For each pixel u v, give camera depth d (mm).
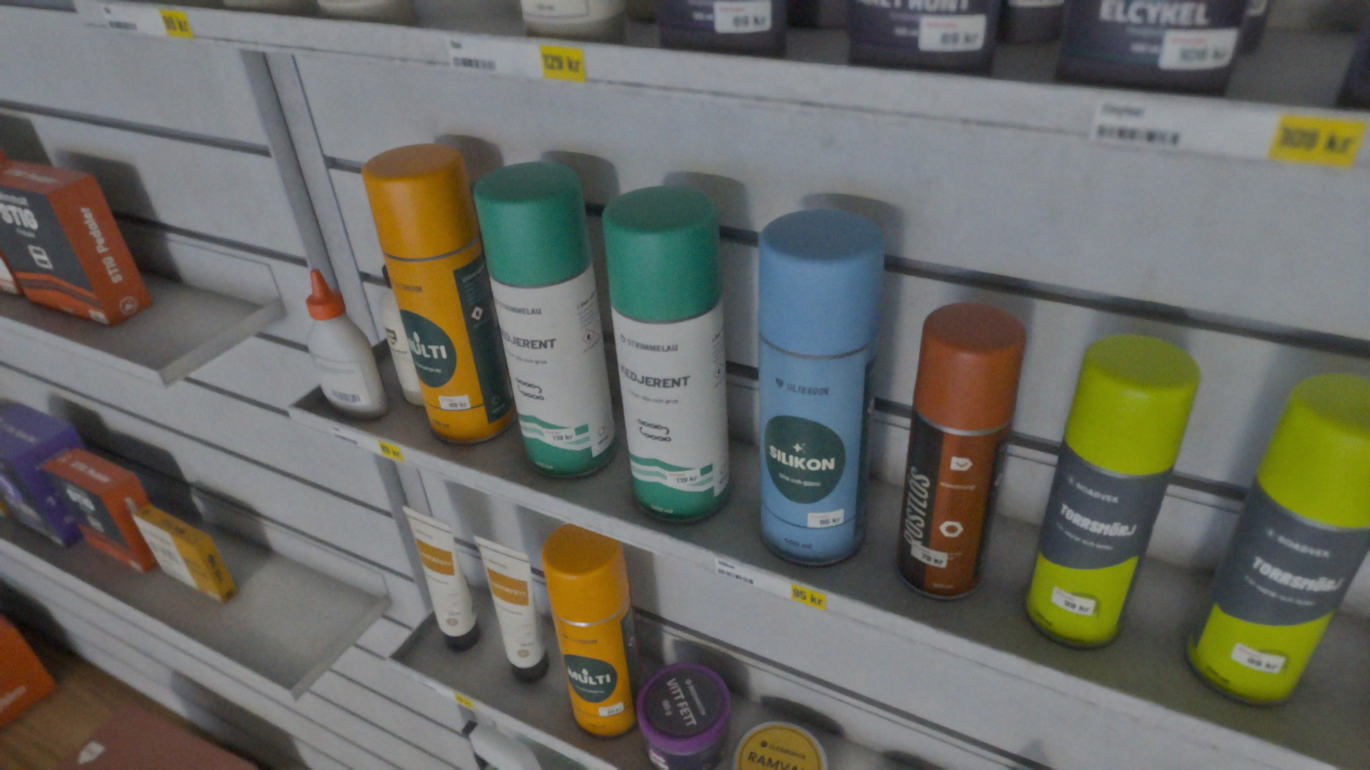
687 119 525
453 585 827
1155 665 473
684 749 725
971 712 686
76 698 1877
